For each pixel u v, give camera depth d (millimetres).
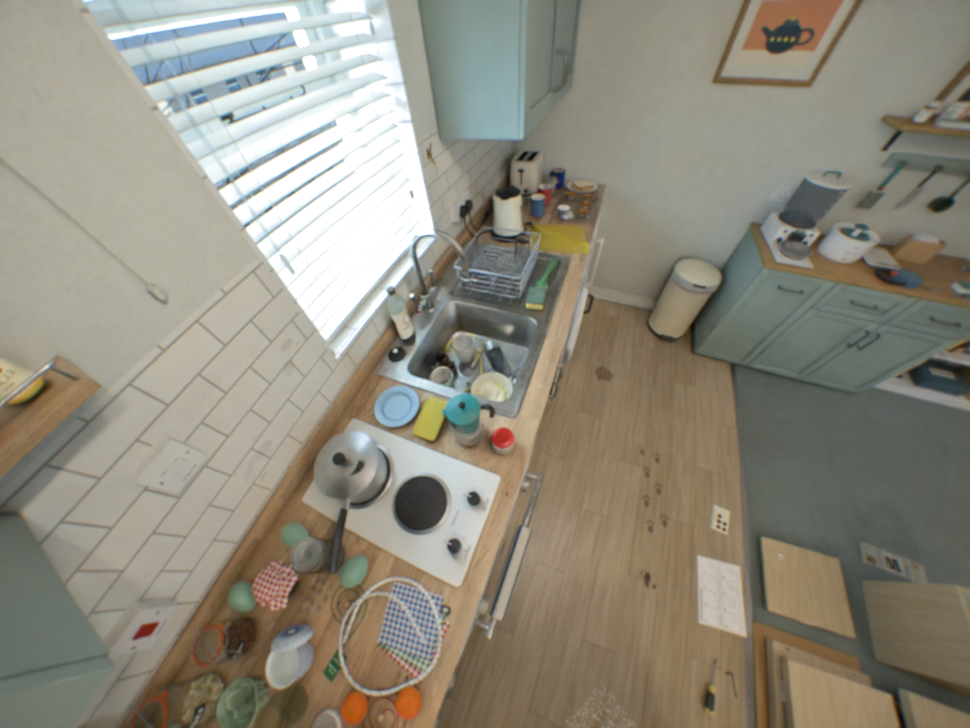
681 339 2060
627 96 1316
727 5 959
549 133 1591
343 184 787
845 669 951
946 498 1261
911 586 963
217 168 495
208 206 449
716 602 1187
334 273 837
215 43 414
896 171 1066
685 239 1748
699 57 1105
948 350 1344
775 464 1488
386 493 773
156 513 488
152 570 498
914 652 887
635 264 2035
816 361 1549
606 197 1756
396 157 909
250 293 566
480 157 1356
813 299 1306
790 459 1491
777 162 1262
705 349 1838
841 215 1298
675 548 1337
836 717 852
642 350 2042
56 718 190
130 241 370
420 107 861
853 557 1194
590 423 1777
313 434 840
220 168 497
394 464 818
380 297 991
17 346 296
